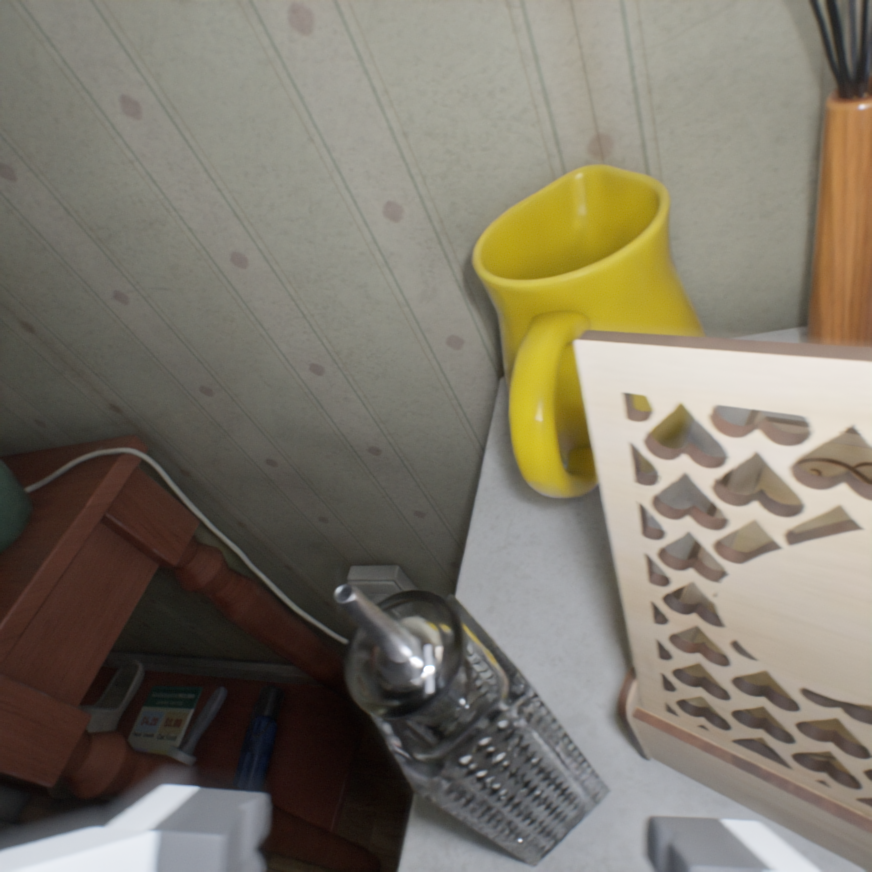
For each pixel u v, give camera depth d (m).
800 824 0.192
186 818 0.073
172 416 0.602
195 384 0.553
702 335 0.284
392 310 0.435
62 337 0.541
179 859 0.068
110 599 0.608
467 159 0.338
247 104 0.341
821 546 0.117
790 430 0.264
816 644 0.136
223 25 0.311
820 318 0.264
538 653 0.284
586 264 0.319
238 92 0.337
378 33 0.299
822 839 0.192
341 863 0.886
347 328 0.458
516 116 0.315
